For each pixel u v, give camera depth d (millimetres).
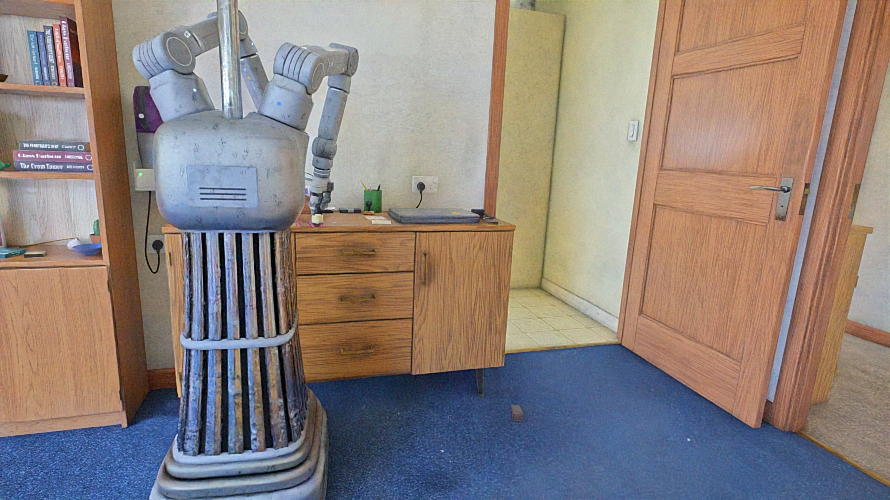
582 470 1710
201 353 1309
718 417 2104
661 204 2499
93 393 1764
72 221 1890
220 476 1322
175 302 1671
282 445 1378
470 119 2291
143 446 1734
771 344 1923
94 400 1771
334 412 2009
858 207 3171
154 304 2066
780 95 1876
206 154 1181
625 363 2611
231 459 1335
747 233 2027
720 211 2143
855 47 1724
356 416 1987
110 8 1767
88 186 1880
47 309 1663
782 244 1867
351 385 2240
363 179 2207
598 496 1583
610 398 2227
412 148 2241
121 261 1819
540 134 3709
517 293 3814
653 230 2576
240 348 1347
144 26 1841
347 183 2190
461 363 2054
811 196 1898
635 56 2857
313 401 1669
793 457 1841
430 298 1946
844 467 1794
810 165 1775
